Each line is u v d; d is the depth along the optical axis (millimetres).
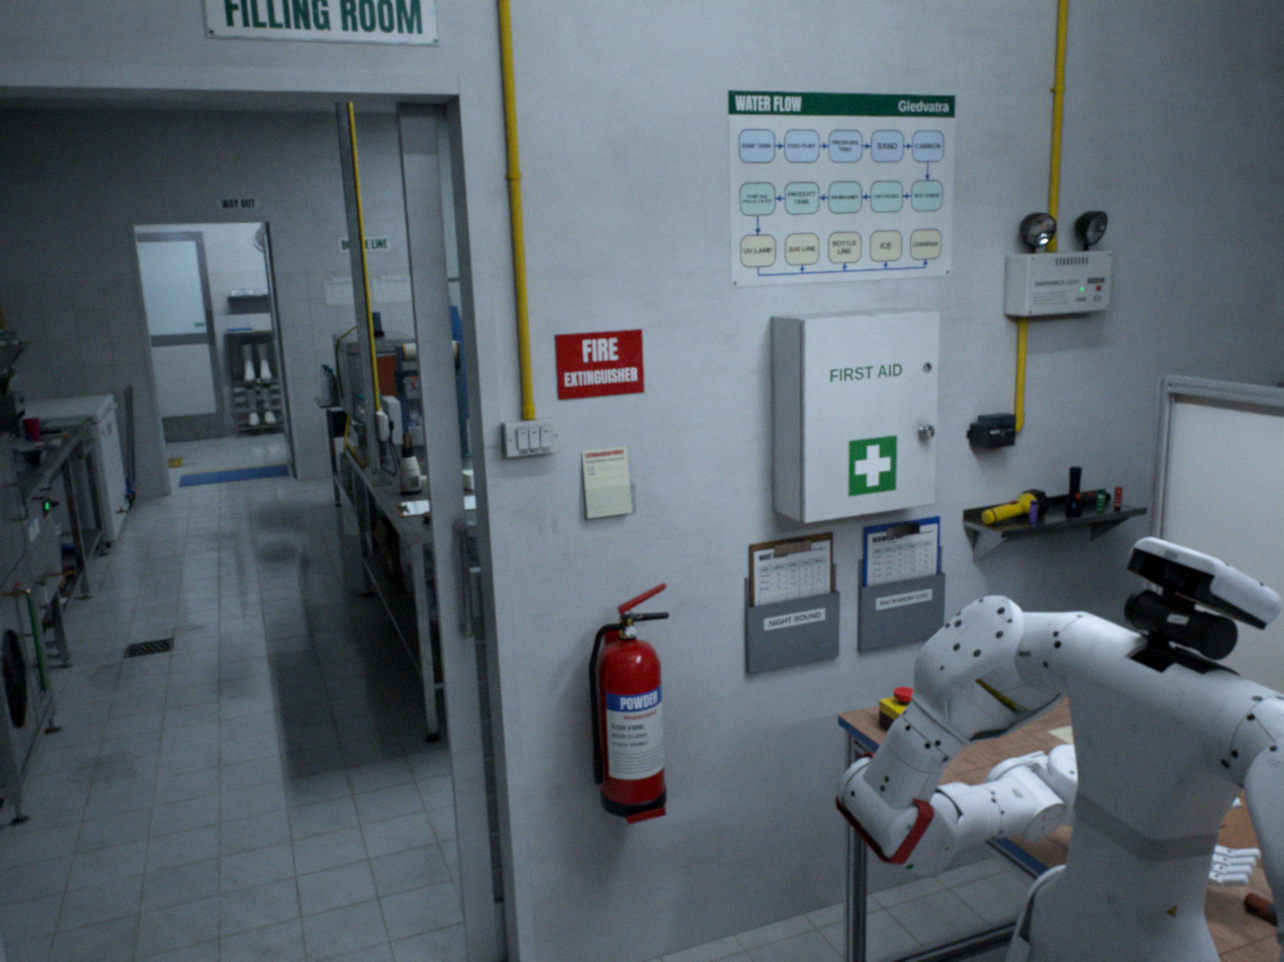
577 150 2155
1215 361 2943
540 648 2337
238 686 4388
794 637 2564
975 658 1290
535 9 2070
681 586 2441
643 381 2303
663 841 2558
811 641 2586
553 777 2411
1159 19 2644
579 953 2529
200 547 6573
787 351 2339
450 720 2436
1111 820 1147
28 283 7507
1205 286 2874
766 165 2317
